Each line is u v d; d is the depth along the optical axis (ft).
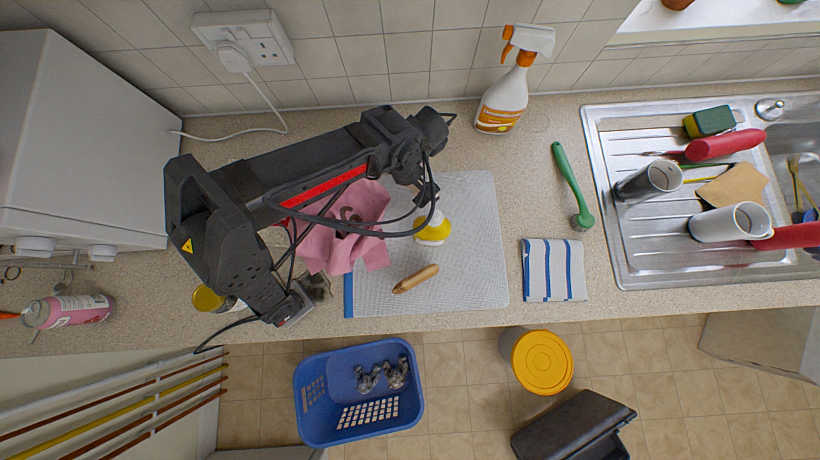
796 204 2.679
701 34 1.873
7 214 1.244
